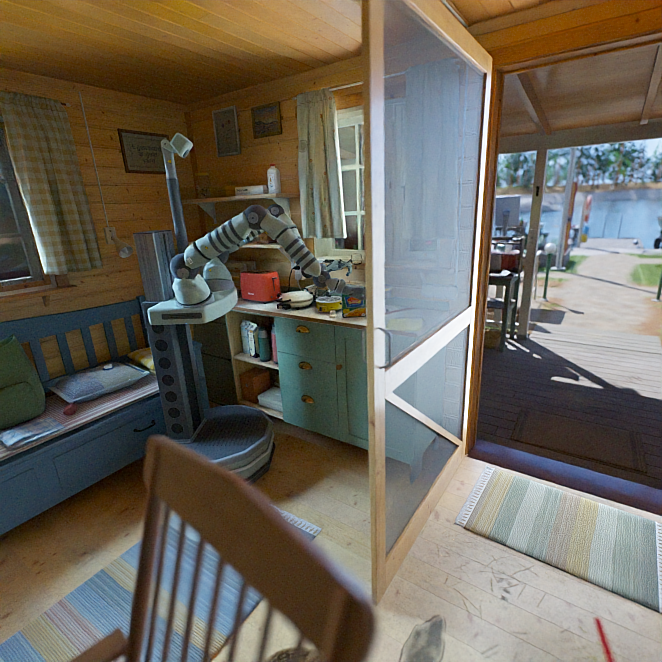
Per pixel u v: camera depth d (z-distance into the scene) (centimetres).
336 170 227.6
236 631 57.1
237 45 185.7
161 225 286.4
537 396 304.5
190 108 285.1
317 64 215.2
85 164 240.4
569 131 388.0
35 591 163.3
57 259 220.5
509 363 367.5
